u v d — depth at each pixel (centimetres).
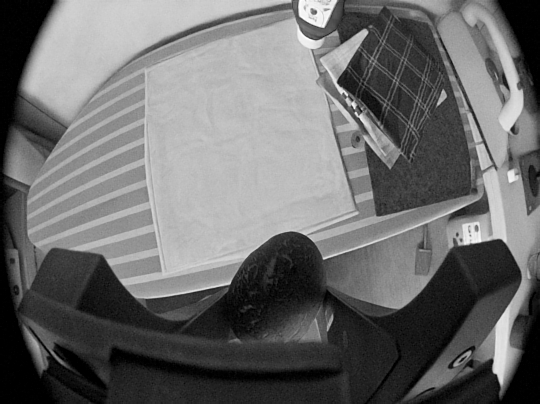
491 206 55.1
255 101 35.3
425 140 34.5
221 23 40.6
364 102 32.6
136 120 35.2
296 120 35.0
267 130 34.8
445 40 37.3
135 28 33.4
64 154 34.8
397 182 33.7
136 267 32.7
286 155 34.4
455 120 35.0
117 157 34.6
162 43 39.7
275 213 33.5
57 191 34.0
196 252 32.9
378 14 35.2
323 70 36.0
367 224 33.4
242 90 35.5
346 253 119.8
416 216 33.6
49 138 45.6
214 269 32.8
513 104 26.1
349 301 10.1
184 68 36.1
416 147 34.0
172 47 36.7
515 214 45.5
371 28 34.1
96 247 32.9
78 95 39.9
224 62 36.1
